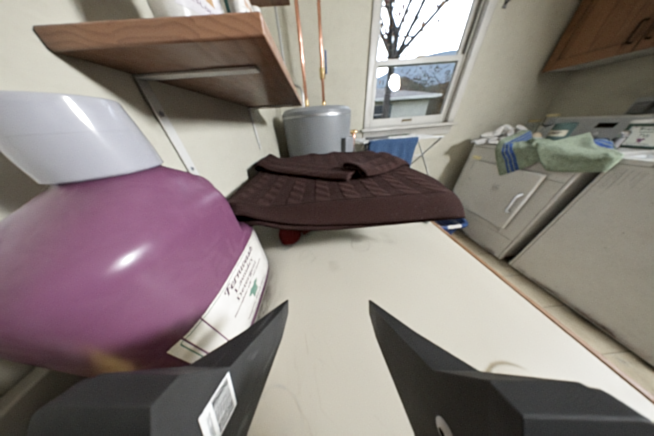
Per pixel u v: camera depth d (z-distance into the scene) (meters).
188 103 0.318
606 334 0.815
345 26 1.021
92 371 0.101
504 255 1.223
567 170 0.861
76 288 0.075
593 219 0.812
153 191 0.115
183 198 0.133
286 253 0.340
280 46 0.950
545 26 1.087
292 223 0.246
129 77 0.217
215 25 0.148
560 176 0.898
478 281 0.253
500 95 1.306
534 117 1.424
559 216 0.927
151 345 0.106
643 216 0.686
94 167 0.097
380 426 0.140
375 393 0.157
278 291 0.262
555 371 0.161
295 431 0.141
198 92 0.339
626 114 1.040
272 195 0.338
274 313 0.086
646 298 0.695
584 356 0.170
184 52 0.172
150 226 0.104
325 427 0.141
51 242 0.079
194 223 0.131
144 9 0.246
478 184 1.334
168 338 0.113
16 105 0.076
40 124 0.081
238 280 0.187
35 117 0.080
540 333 0.189
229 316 0.168
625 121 0.966
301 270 0.297
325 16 0.991
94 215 0.090
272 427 0.143
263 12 0.964
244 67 0.222
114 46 0.152
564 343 0.180
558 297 0.960
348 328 0.208
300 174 0.441
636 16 0.850
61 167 0.090
